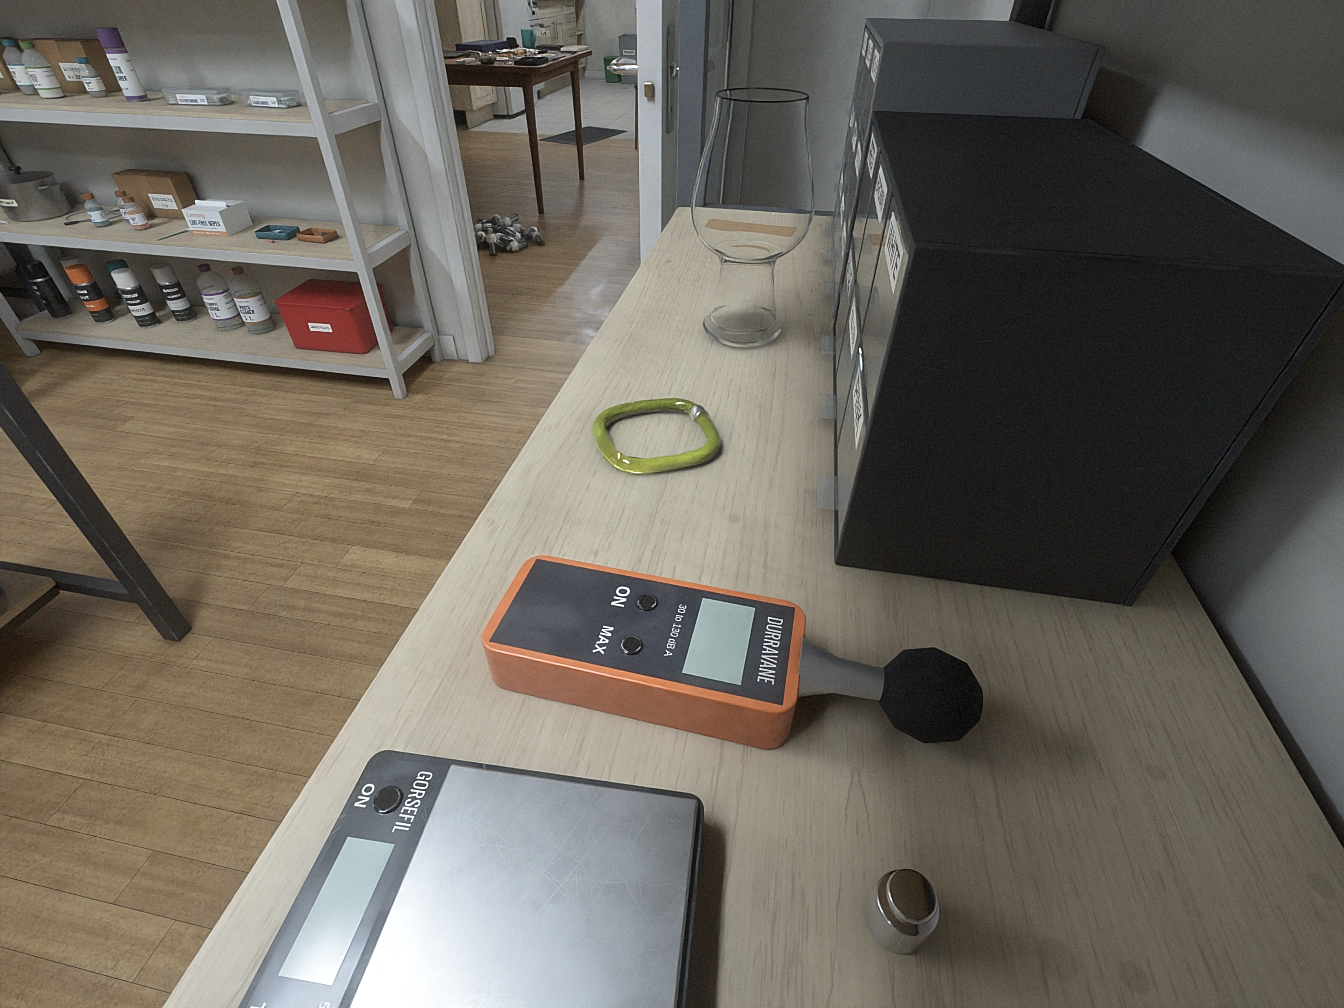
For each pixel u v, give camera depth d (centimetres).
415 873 20.9
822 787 25.6
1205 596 34.9
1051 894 22.7
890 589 33.8
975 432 28.6
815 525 37.7
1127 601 32.8
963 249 24.0
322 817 24.5
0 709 129.0
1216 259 23.3
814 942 21.5
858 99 66.0
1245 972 21.0
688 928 20.1
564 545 36.2
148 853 108.4
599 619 28.5
